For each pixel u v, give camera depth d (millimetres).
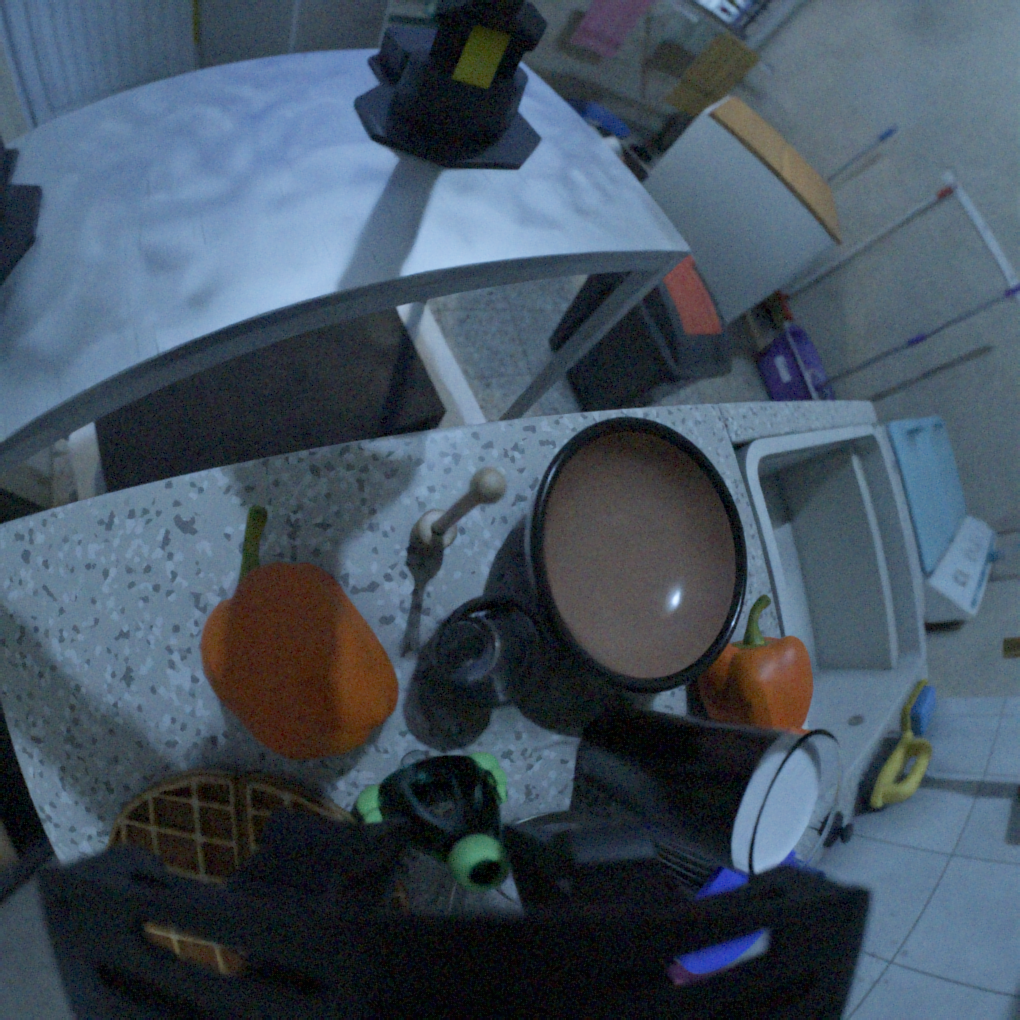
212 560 192
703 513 258
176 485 190
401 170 316
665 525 264
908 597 493
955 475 980
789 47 1139
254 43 604
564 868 81
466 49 246
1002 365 974
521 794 225
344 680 143
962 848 197
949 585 662
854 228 1411
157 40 644
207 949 124
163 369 232
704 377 1016
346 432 836
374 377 880
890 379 1517
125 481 642
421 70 266
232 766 173
